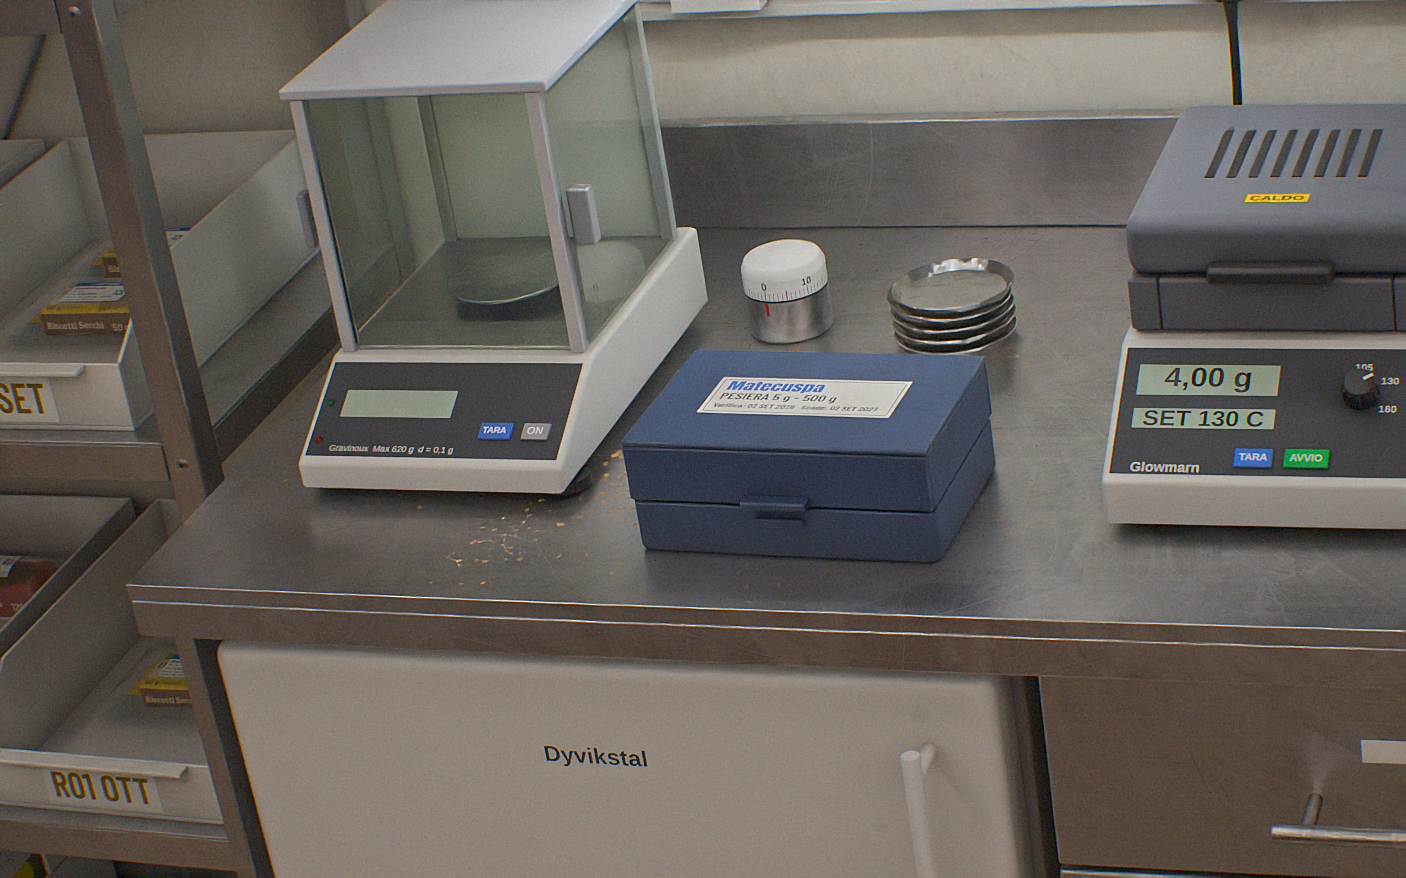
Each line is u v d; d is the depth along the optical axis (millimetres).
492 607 1914
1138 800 1842
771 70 2353
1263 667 1752
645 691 1923
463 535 1998
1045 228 2316
